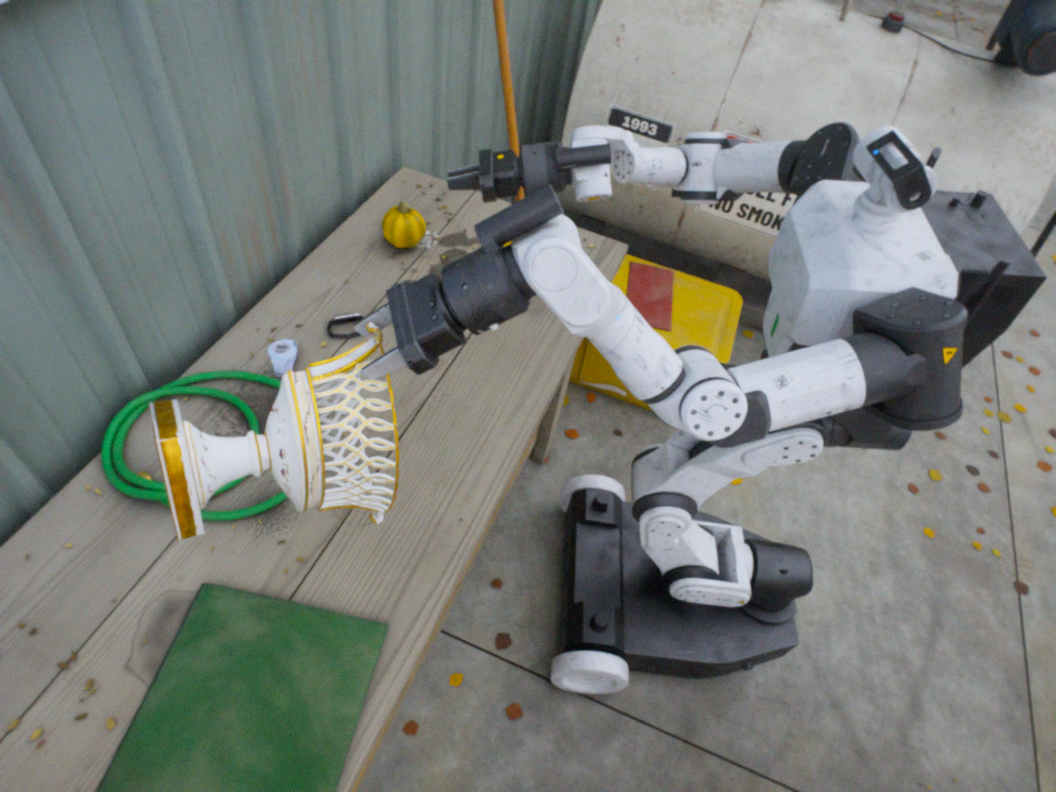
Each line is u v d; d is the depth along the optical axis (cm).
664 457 142.1
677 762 168.9
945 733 182.6
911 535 223.5
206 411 114.3
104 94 87.9
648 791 163.8
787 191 116.9
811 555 213.2
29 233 85.4
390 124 162.7
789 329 98.4
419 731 165.5
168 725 82.8
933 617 204.9
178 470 72.5
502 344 134.0
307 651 90.5
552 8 239.0
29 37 76.0
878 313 81.5
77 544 96.7
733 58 212.7
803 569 168.8
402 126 164.9
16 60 75.9
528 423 122.1
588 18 291.0
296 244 140.5
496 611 187.7
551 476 219.1
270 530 102.1
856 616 201.7
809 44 211.0
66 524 98.3
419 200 160.9
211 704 84.9
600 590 175.1
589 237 160.7
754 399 78.0
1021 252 89.6
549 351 134.5
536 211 70.2
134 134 94.7
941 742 180.9
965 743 181.6
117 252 99.5
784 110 211.2
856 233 91.5
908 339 77.4
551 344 135.9
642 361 77.0
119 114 90.9
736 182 123.3
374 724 87.0
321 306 133.9
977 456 250.7
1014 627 206.5
